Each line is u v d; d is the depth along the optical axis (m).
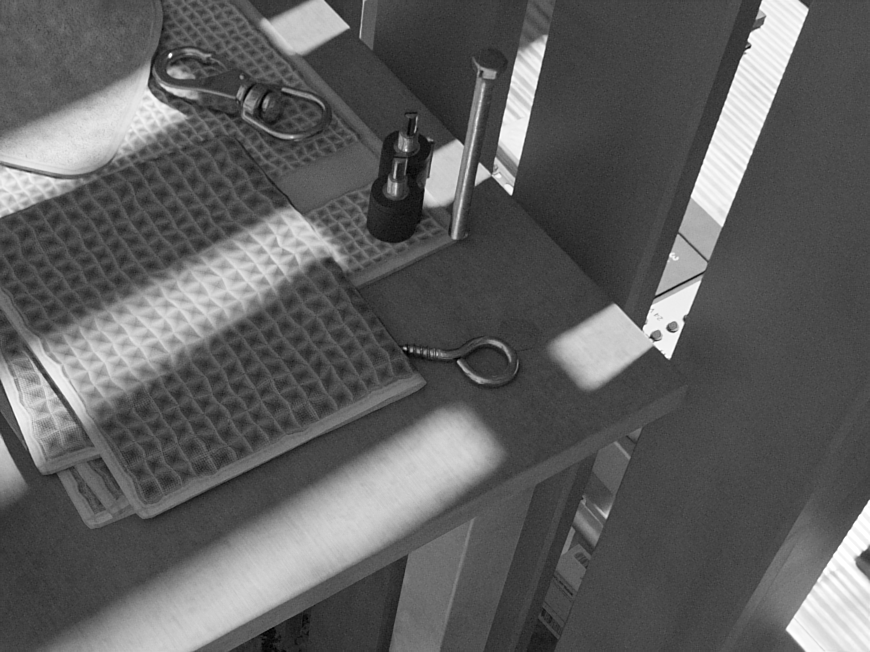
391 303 0.680
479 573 0.808
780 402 0.642
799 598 0.855
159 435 0.626
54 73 0.742
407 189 0.682
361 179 0.715
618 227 0.683
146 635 0.592
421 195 0.685
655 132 0.632
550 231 0.730
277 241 0.674
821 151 0.558
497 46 0.703
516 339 0.671
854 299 0.577
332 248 0.692
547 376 0.662
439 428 0.646
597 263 0.709
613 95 0.644
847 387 0.603
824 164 0.559
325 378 0.643
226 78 0.729
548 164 0.707
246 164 0.694
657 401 0.658
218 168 0.692
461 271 0.691
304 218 0.701
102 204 0.678
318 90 0.744
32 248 0.668
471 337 0.672
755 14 0.574
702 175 1.149
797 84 0.553
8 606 0.597
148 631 0.592
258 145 0.724
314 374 0.643
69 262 0.667
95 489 0.618
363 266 0.687
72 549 0.611
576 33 0.647
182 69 0.750
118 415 0.628
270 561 0.610
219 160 0.693
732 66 0.593
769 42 1.225
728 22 0.571
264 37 0.763
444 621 0.836
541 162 0.711
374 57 0.762
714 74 0.591
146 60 0.744
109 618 0.595
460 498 0.628
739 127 1.175
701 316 0.661
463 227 0.690
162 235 0.677
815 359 0.611
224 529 0.617
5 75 0.740
